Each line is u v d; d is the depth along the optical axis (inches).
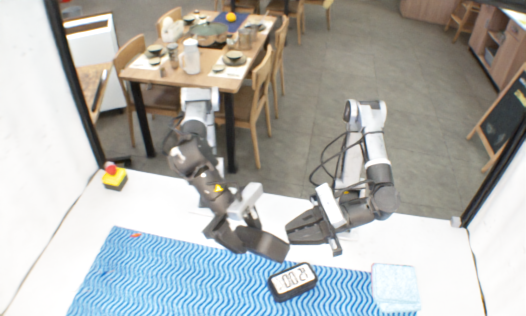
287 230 27.40
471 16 199.50
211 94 32.52
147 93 94.48
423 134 115.35
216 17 111.50
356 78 142.33
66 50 35.17
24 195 33.58
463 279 37.28
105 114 115.96
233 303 34.66
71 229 40.05
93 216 41.90
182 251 39.08
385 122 119.33
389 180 28.05
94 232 40.07
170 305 33.97
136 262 37.48
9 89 29.41
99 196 44.49
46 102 35.10
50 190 38.28
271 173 97.78
